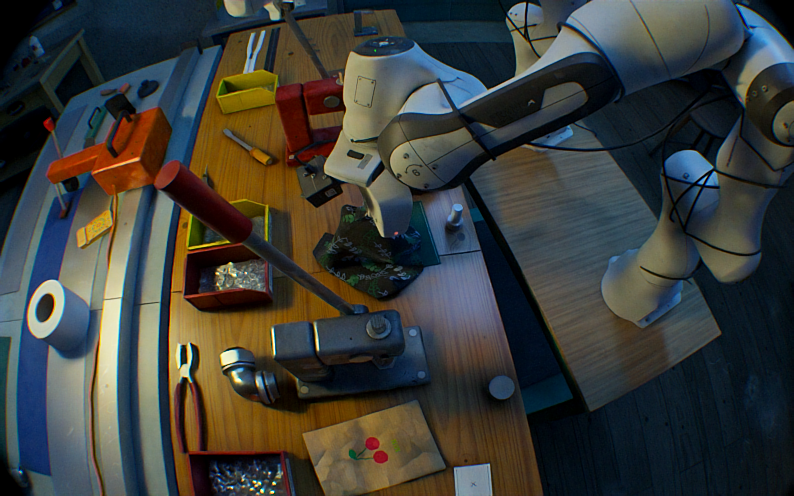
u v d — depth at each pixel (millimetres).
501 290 1476
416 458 610
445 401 671
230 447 616
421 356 688
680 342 769
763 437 1335
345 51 1163
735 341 1611
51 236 867
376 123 475
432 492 593
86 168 837
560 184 970
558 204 939
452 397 675
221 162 927
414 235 787
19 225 890
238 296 714
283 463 576
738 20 209
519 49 815
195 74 1202
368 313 539
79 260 830
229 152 943
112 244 858
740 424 1392
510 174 980
